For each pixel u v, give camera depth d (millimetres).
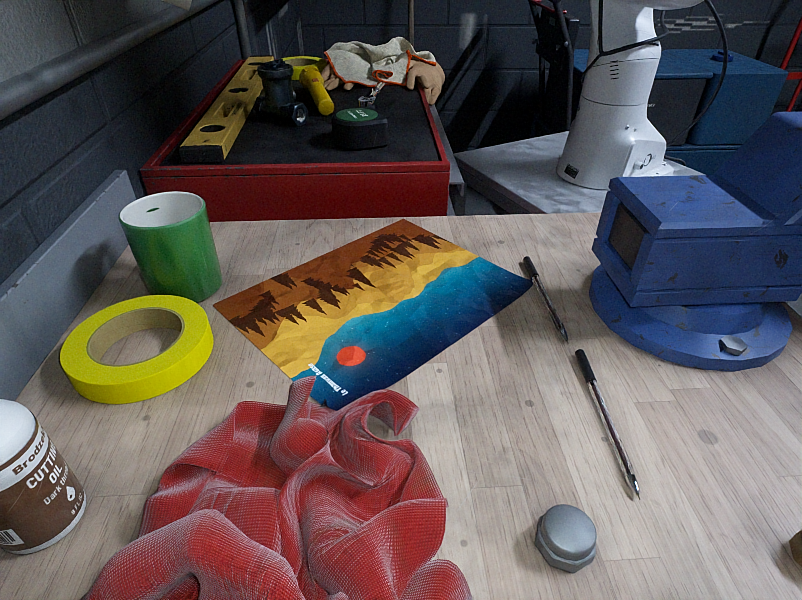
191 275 504
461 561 317
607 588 305
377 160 736
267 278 566
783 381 445
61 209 518
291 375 445
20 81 435
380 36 2463
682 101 2079
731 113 2124
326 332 491
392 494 342
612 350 475
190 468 354
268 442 375
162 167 689
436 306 526
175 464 339
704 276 442
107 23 622
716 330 460
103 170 601
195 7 868
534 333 494
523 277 571
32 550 316
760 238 423
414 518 309
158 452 380
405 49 1150
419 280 564
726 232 415
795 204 410
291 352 468
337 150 767
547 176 936
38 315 451
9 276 434
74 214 525
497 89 2654
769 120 462
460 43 2507
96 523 335
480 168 964
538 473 369
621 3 780
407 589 291
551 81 2364
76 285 509
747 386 440
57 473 312
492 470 370
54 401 419
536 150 1042
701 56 2277
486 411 415
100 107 600
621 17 791
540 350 474
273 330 493
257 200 722
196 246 494
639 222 450
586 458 379
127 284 554
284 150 765
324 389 431
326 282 559
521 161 993
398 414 393
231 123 791
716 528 336
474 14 2433
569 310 524
